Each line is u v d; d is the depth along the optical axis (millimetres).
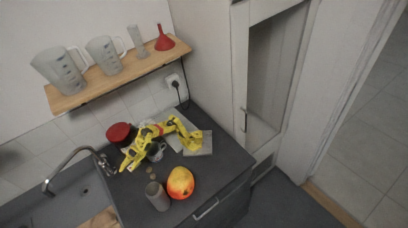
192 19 880
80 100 785
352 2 835
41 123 941
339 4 876
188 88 1276
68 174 1153
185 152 1101
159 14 996
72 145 1074
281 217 1699
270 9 754
